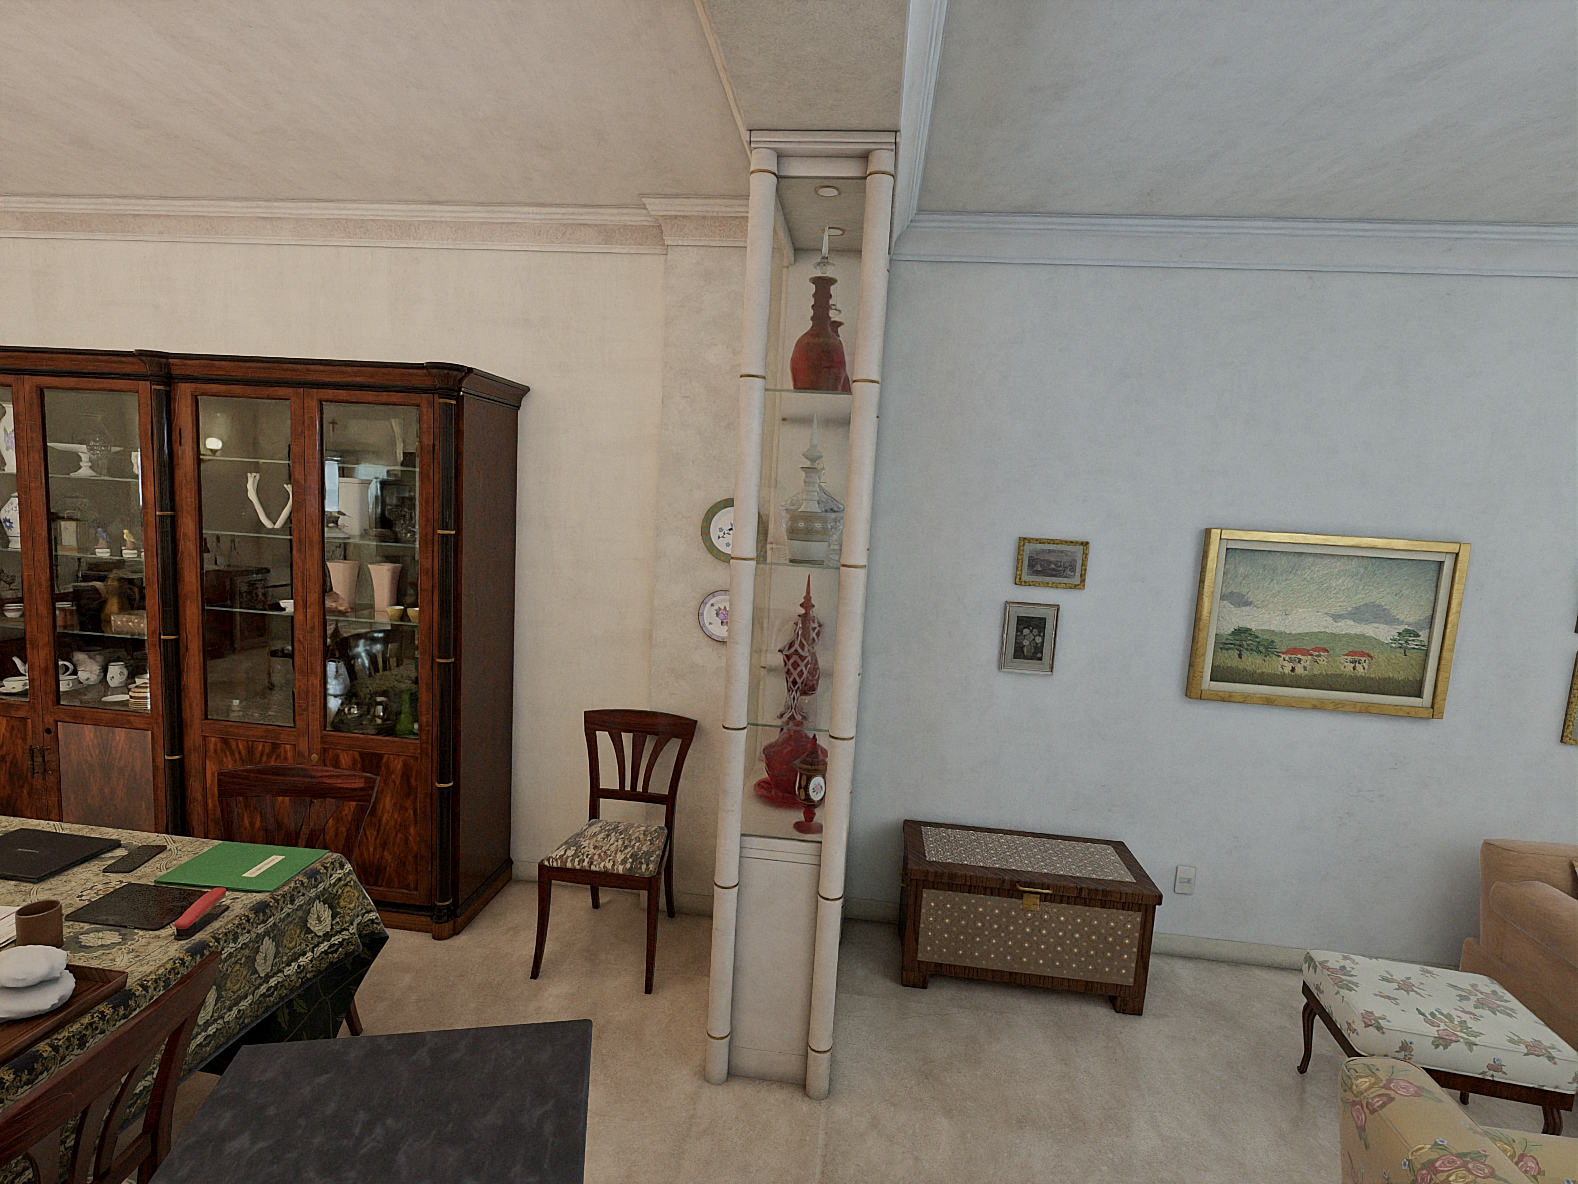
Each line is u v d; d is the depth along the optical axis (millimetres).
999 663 3304
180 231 3486
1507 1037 2211
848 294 2976
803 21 1623
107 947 1750
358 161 2887
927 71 1988
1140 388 3119
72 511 3406
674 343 3190
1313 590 3115
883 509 3288
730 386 3184
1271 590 3133
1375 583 3086
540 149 2691
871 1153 2235
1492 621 3068
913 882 2964
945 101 2217
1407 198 2676
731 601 2288
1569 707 3057
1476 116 2132
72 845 2158
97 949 1740
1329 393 3043
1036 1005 2953
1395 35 1807
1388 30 1790
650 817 3433
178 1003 1419
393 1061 1353
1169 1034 2831
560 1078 1337
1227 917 3315
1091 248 3063
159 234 3500
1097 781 3313
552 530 3463
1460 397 2992
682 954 3146
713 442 3217
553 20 1941
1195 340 3076
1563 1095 2171
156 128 2704
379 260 3415
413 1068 1340
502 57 2123
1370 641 3112
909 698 3365
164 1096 1492
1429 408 3009
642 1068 2512
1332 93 2061
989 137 2415
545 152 2713
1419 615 3080
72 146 2903
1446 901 3206
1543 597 3037
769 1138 2267
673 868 3448
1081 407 3153
